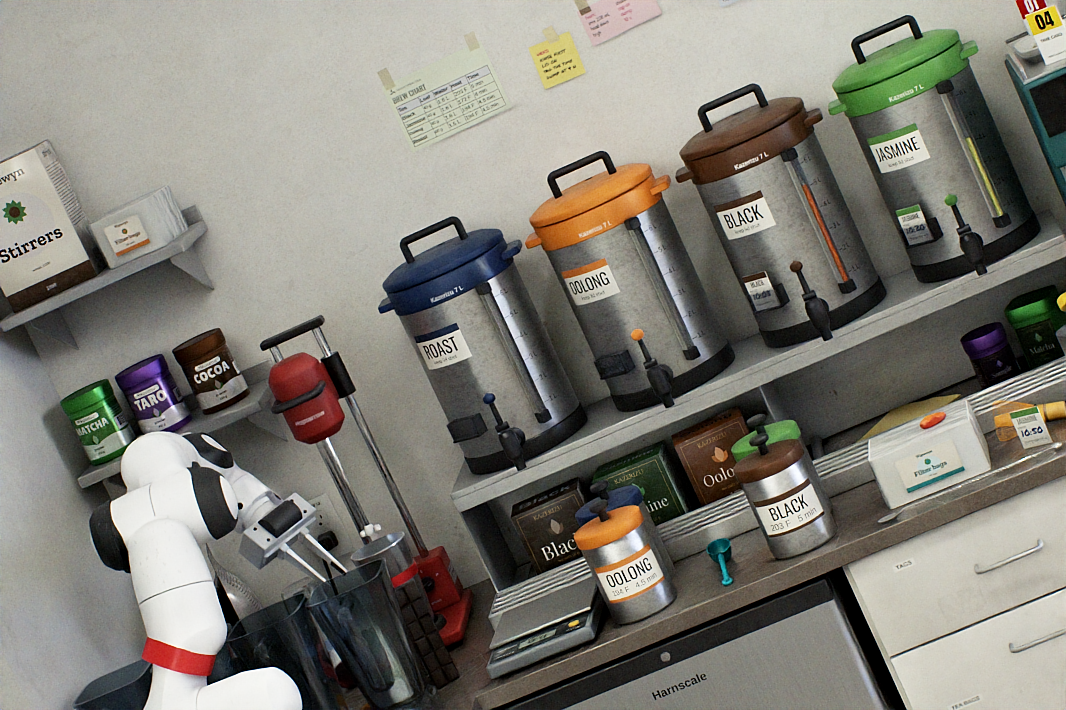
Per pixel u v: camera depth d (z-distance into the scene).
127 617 4.821
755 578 4.242
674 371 4.602
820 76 4.710
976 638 4.238
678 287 4.603
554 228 4.584
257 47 4.781
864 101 4.496
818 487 4.272
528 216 4.807
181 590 3.918
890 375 4.800
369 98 4.784
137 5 4.782
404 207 4.822
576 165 4.639
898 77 4.458
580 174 4.783
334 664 4.761
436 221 4.823
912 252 4.585
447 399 4.681
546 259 4.821
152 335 4.913
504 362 4.630
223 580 4.831
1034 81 4.312
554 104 4.759
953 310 4.766
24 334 4.911
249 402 4.729
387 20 4.751
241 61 4.789
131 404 4.798
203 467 4.077
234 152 4.826
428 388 4.891
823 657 4.253
